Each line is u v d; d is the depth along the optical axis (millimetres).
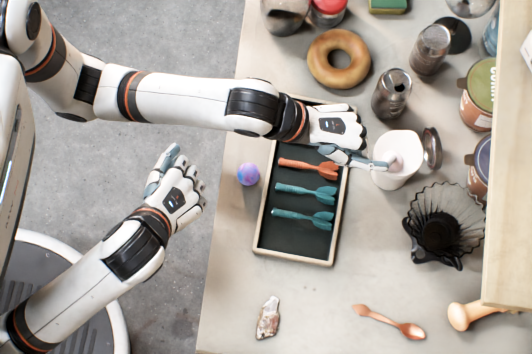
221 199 1990
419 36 2013
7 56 1506
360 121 1861
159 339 2798
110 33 3040
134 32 3046
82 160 2925
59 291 1676
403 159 1939
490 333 1953
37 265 2565
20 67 1513
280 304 1941
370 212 2004
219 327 1921
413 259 1963
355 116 1856
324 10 2054
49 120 2951
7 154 1495
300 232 1978
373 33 2112
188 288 2843
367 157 1873
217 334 1917
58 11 3048
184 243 2878
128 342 2537
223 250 1962
